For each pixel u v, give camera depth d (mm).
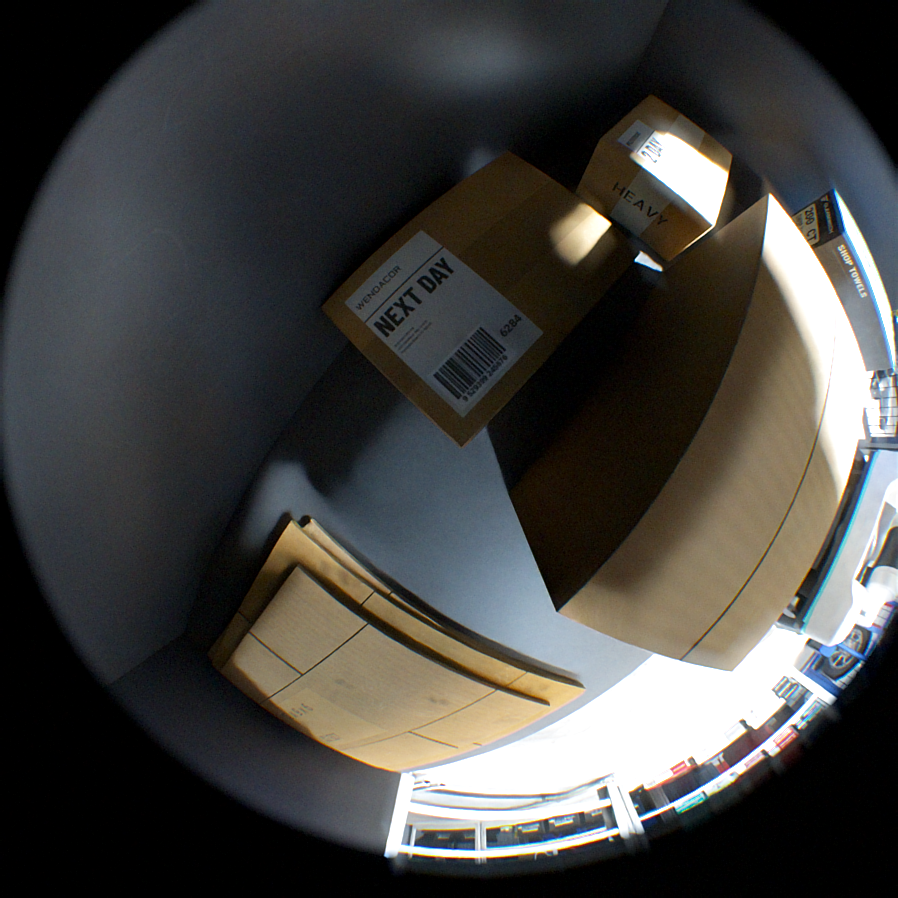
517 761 396
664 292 279
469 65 124
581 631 303
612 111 355
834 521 298
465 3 65
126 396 92
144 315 85
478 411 212
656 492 114
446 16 72
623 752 383
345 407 323
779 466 111
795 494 111
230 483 269
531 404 322
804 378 114
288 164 108
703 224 234
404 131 151
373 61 84
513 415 322
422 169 201
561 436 296
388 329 216
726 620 105
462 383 213
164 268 84
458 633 295
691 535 110
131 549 119
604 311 328
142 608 136
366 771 228
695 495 111
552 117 262
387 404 323
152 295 85
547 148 331
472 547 312
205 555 283
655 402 168
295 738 233
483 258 219
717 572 108
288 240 152
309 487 317
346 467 318
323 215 162
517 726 265
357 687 258
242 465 275
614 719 411
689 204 227
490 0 67
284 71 57
